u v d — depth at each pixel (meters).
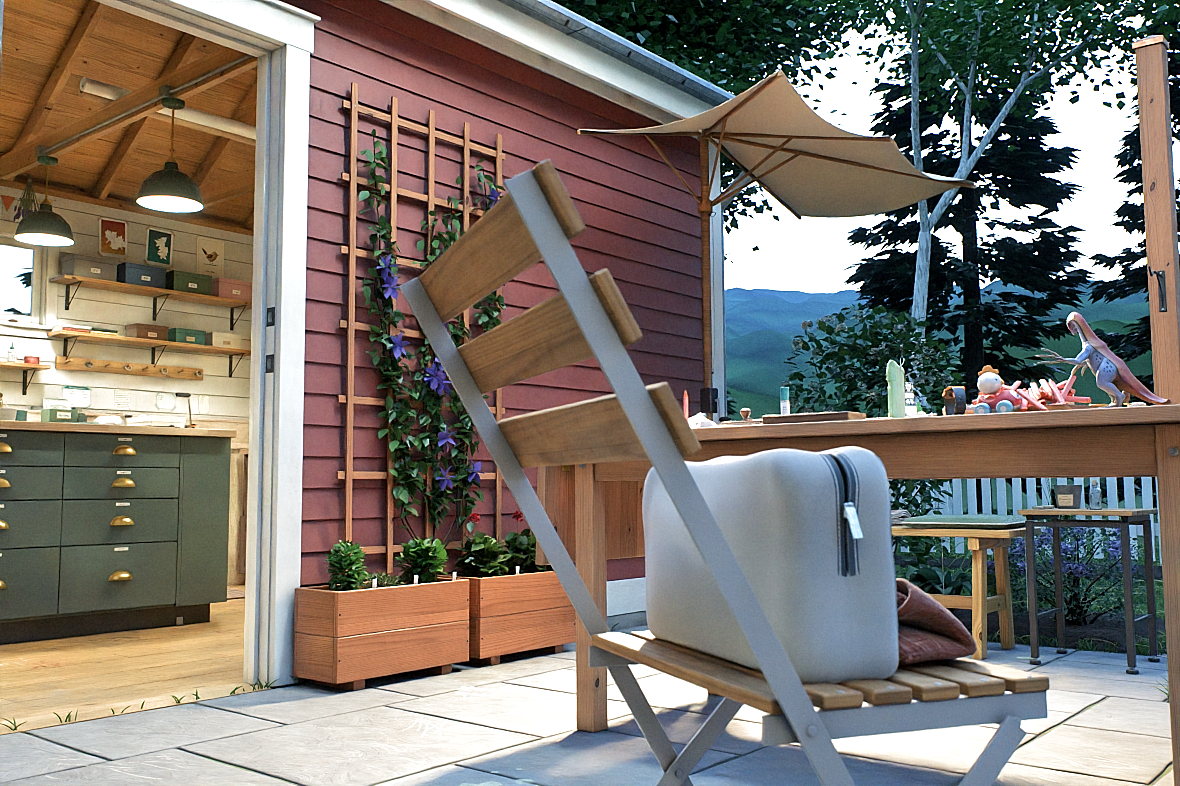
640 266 4.874
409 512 3.662
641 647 1.035
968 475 2.087
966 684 0.843
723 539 0.763
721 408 5.284
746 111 4.159
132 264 6.860
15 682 3.375
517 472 1.130
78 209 6.819
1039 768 2.285
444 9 3.733
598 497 2.705
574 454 0.964
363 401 3.575
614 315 0.742
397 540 3.678
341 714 2.871
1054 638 4.095
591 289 0.745
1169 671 1.834
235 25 3.298
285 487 3.327
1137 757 2.370
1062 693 3.102
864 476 0.867
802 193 5.094
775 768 2.295
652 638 1.097
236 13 3.297
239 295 7.449
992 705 0.849
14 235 6.507
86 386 6.784
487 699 3.062
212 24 3.276
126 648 4.085
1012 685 0.857
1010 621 3.949
